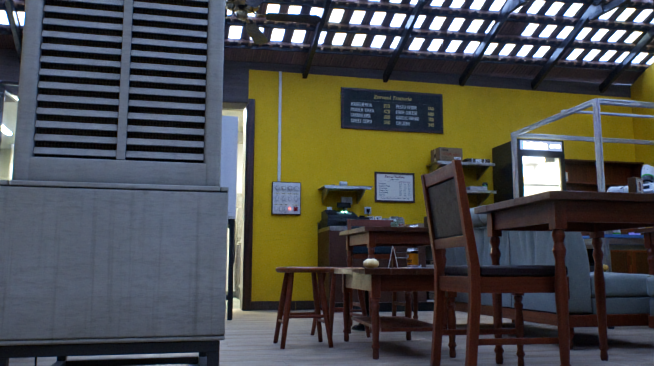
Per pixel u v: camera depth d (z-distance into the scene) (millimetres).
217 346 1523
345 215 6700
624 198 2457
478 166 7442
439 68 7621
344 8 6521
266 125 7079
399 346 3569
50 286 1444
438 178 2658
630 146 8174
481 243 4433
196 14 1662
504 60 7585
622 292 3511
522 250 3890
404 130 7437
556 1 6793
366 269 3047
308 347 3520
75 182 1490
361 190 7013
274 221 6944
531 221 2636
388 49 7205
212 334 1513
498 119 7778
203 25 1647
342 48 7071
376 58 7307
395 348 3478
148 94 1587
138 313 1480
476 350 2360
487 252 4339
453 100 7671
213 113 1610
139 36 1618
